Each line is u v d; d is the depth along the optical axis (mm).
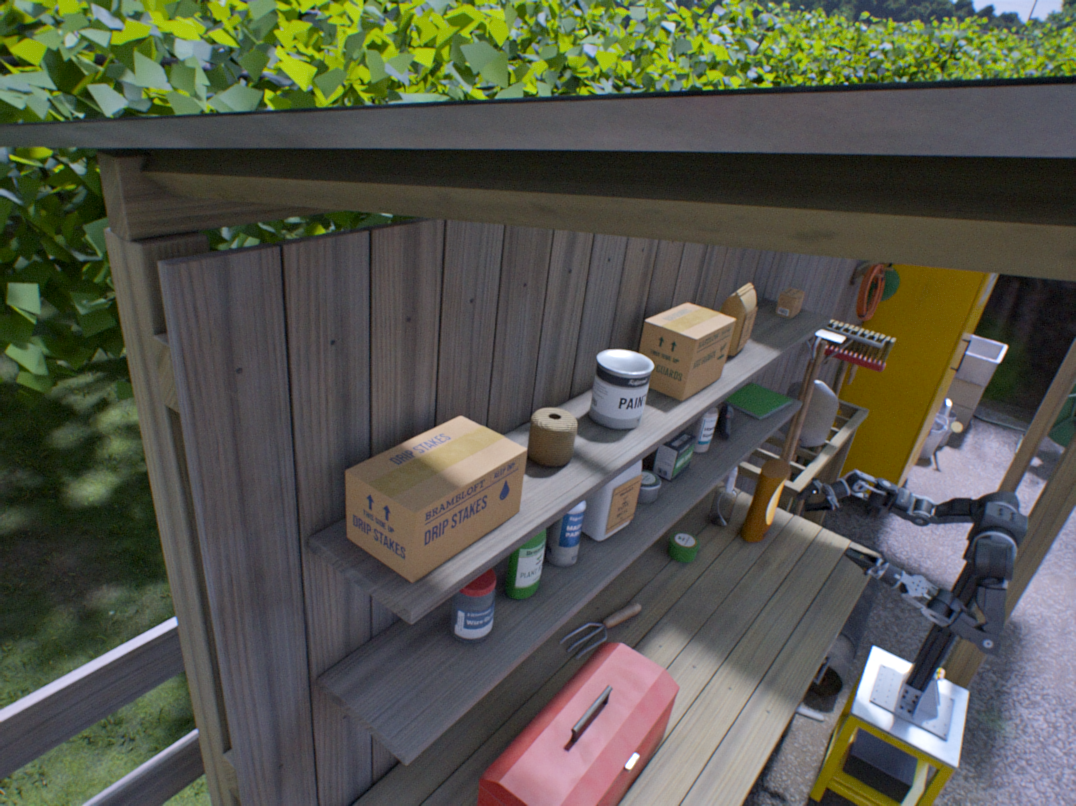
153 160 739
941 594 1952
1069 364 3921
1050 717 2957
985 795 2600
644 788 1531
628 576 2136
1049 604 3612
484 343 1207
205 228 823
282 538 1006
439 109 284
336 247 886
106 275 2316
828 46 10932
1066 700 3049
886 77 10514
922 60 9869
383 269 962
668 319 1585
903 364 3770
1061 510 2207
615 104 237
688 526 2390
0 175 2018
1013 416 5655
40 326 2334
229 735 1170
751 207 360
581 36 4384
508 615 1361
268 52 2543
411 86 2660
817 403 2843
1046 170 296
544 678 1766
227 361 825
